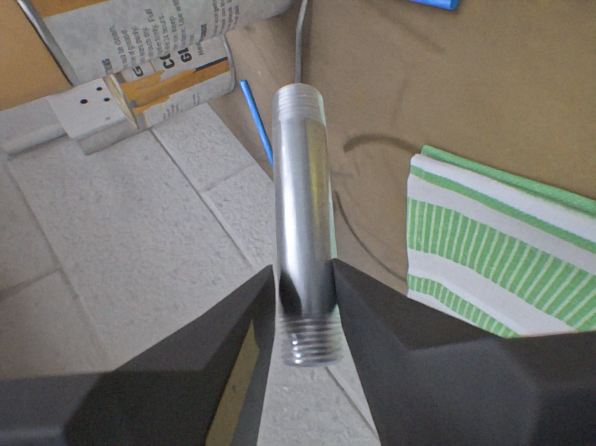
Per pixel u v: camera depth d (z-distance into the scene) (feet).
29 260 1.330
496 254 0.667
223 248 1.458
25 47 0.529
